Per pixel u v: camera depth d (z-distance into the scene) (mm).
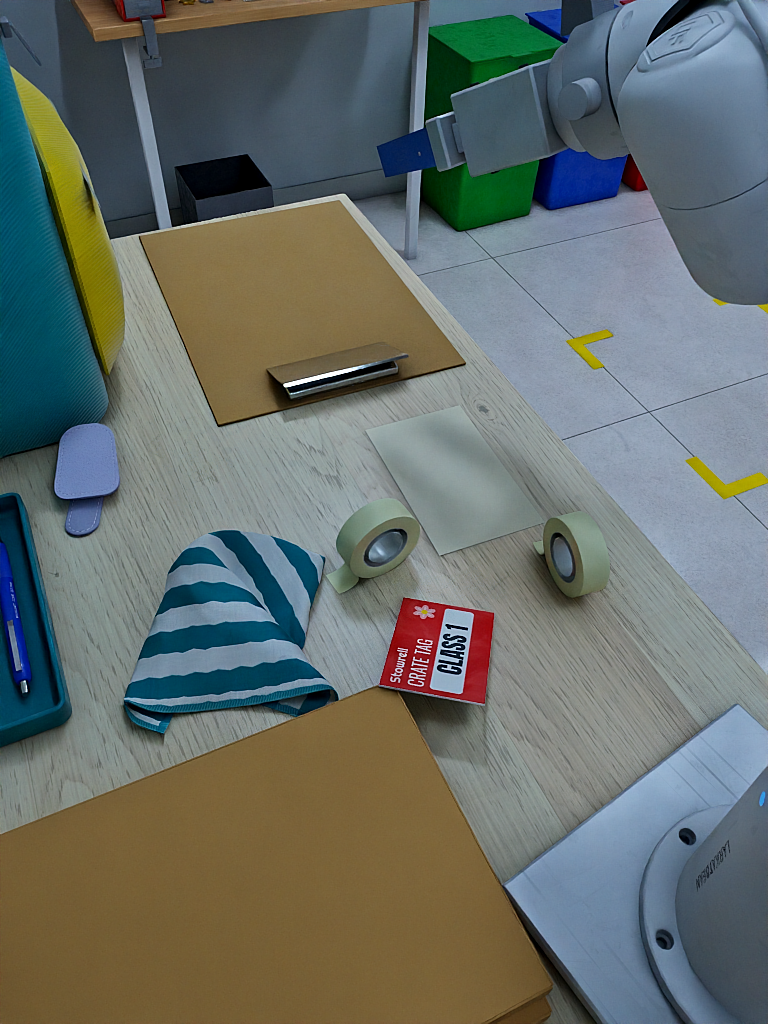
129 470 627
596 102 436
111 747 475
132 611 539
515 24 2456
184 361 720
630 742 484
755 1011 355
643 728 490
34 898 394
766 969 330
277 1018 363
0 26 474
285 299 783
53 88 2169
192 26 1758
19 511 571
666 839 424
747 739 474
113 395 687
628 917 408
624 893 415
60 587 551
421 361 722
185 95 2322
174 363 717
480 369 721
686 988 378
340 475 629
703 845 389
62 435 617
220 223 877
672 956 387
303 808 427
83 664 512
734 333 2307
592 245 2616
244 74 2351
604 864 425
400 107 2625
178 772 439
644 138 357
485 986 373
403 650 501
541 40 2367
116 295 632
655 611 549
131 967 375
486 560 575
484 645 512
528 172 2610
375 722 461
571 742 483
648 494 1873
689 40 339
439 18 2480
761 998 345
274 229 871
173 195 2506
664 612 548
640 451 1970
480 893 400
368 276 813
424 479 626
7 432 616
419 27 2049
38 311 562
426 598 552
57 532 584
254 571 548
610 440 1994
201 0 1807
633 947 398
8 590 532
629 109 355
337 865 408
